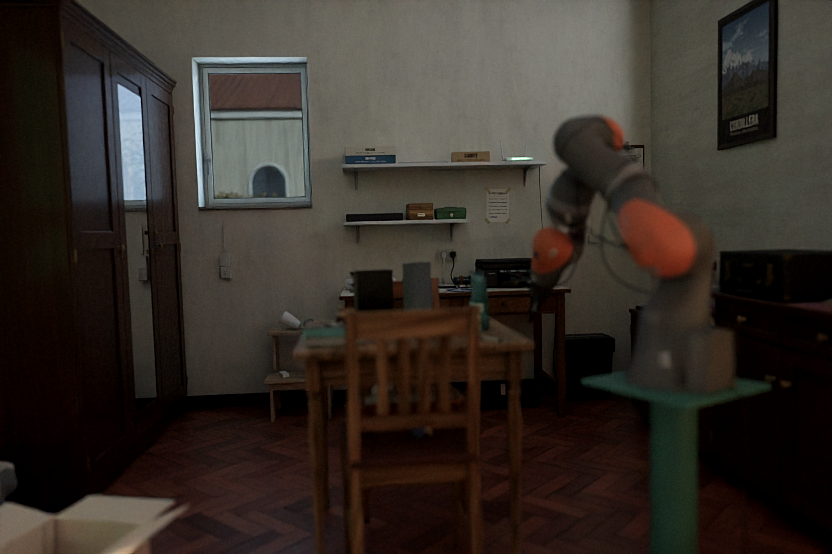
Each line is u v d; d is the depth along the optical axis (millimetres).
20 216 2572
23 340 2605
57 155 2567
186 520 2577
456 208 4102
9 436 2626
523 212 4340
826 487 2151
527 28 4260
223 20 4113
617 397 4255
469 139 4280
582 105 4321
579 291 4405
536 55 4276
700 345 1623
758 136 3158
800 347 2244
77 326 2618
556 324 3824
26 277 2589
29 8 2522
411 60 4218
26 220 2575
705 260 1677
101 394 2838
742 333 2588
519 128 4300
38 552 1848
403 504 2675
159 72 3715
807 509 2234
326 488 2650
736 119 3343
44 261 2590
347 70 4191
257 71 4307
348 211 4252
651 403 1752
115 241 3028
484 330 2281
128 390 3133
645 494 2712
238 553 2299
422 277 2610
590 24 4289
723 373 1637
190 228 4184
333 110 4202
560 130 1897
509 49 4260
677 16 3957
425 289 2630
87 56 2802
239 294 4235
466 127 4273
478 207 4315
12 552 1759
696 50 3747
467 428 1887
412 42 4210
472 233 4324
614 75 4324
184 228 4181
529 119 4301
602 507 2598
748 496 2665
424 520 2522
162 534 2461
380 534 2415
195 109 4168
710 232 1683
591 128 1877
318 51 4170
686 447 1705
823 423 2155
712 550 2233
